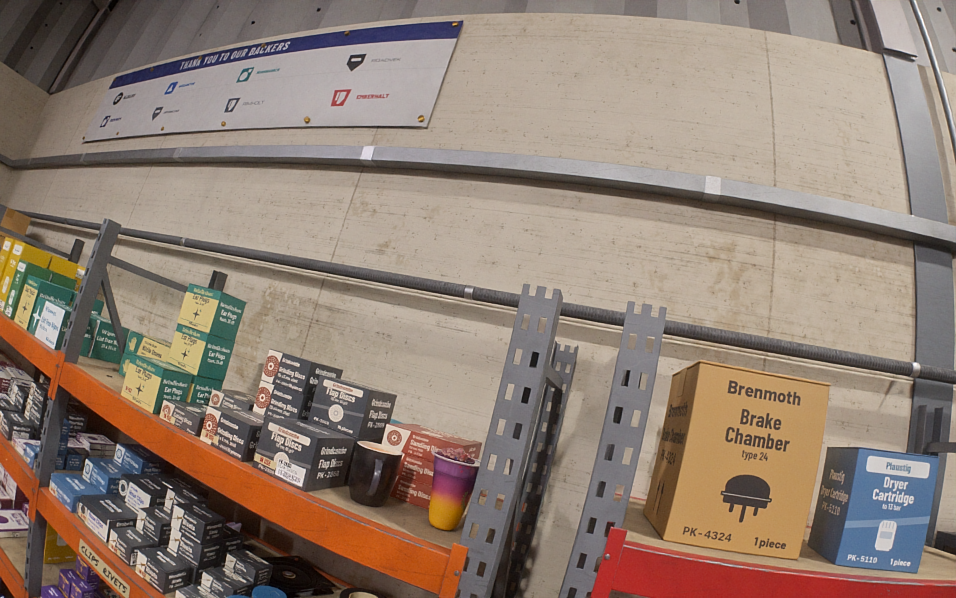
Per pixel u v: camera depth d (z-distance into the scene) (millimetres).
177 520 846
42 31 2599
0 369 1383
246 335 1407
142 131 1957
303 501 669
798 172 1065
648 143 1211
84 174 2095
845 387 893
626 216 1172
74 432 1260
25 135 2657
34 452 959
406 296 1282
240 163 1653
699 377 632
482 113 1391
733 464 585
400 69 1526
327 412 874
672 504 592
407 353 1234
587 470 1024
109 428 1499
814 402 577
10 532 1004
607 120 1266
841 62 1100
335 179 1480
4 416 1056
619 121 1254
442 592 572
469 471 704
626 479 556
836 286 962
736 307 1029
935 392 798
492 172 1292
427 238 1318
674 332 975
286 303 1394
